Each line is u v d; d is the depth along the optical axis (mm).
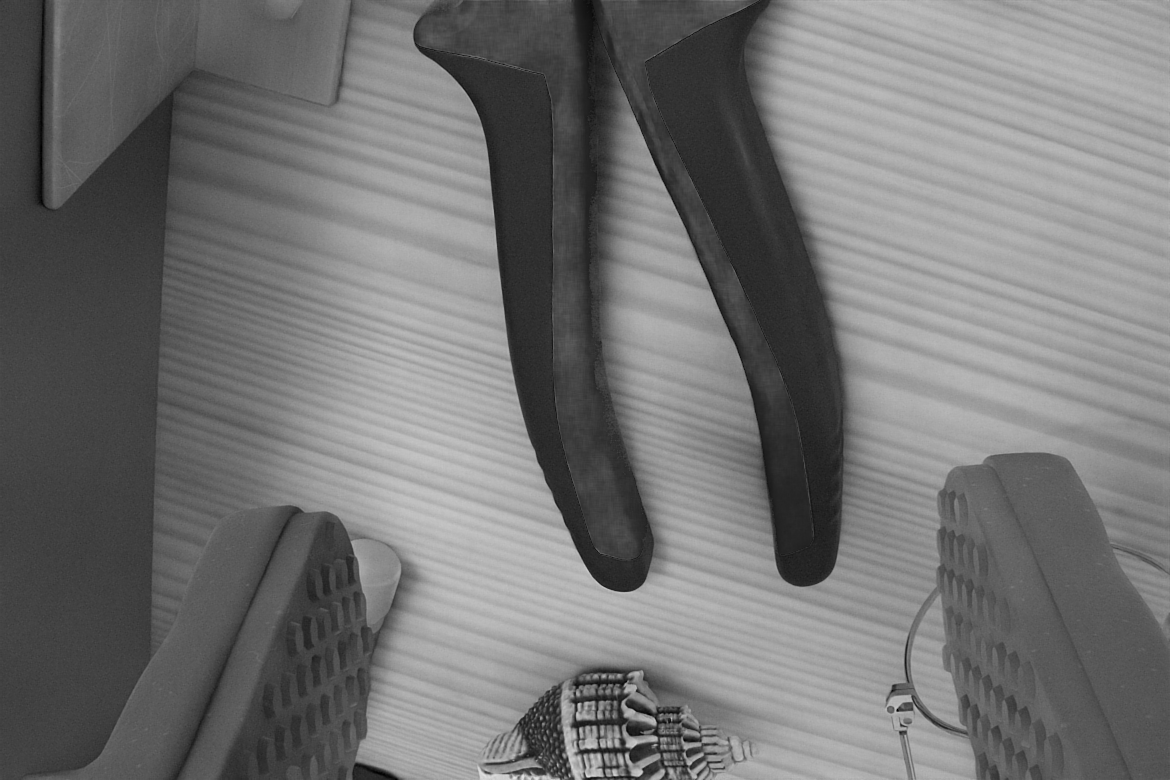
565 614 292
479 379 260
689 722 282
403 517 284
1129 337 229
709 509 268
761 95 217
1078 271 224
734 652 289
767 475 244
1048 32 202
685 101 205
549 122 211
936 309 234
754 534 270
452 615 299
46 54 178
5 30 167
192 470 288
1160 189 213
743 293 223
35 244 195
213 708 105
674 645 291
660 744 279
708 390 252
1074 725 94
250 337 265
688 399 254
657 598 284
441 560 290
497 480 274
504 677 307
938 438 249
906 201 223
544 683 306
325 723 125
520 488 274
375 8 221
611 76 220
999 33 204
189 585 124
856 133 218
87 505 249
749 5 195
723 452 260
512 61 207
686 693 299
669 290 241
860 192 224
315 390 269
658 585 282
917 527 261
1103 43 202
